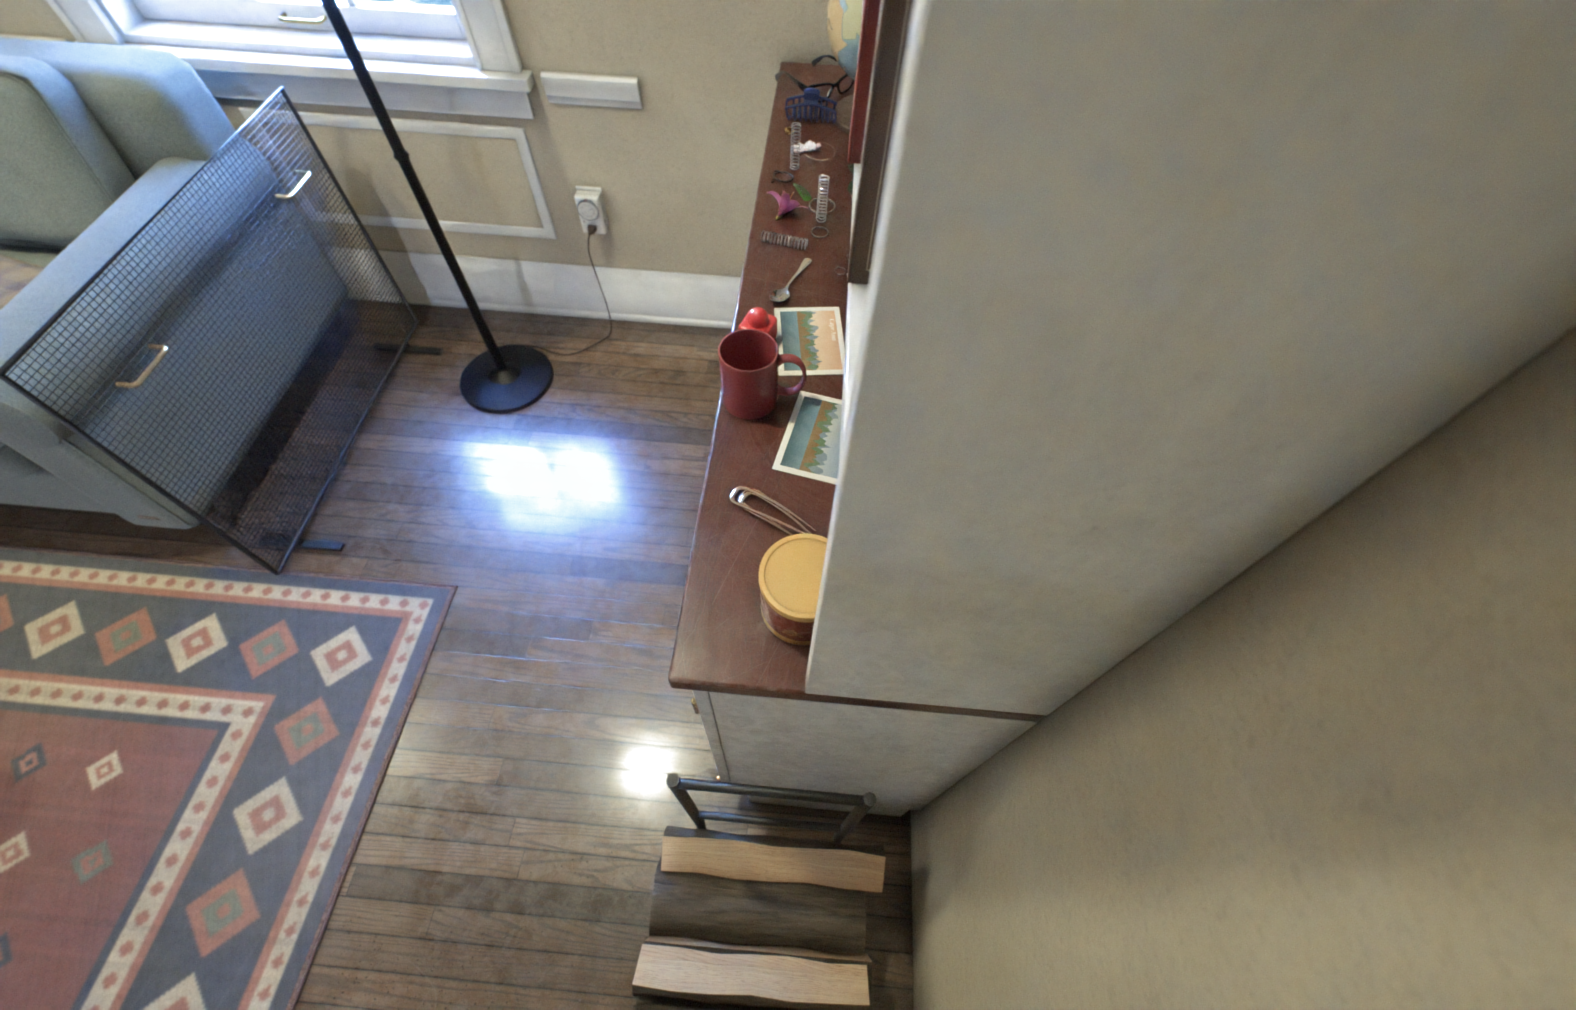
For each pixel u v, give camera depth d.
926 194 0.229
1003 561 0.443
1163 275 0.248
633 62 1.564
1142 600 0.473
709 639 0.763
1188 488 0.358
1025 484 0.367
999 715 0.738
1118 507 0.378
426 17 1.590
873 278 0.275
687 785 0.878
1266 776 0.396
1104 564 0.435
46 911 1.287
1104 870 0.578
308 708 1.506
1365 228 0.226
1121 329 0.271
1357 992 0.323
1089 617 0.505
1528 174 0.207
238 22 1.635
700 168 1.771
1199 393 0.298
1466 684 0.284
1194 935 0.449
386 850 1.362
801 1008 1.055
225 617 1.617
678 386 2.063
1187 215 0.228
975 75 0.197
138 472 1.285
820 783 1.175
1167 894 0.484
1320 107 0.196
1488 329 0.256
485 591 1.677
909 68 0.205
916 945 1.264
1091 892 0.598
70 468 1.387
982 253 0.247
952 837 1.075
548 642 1.609
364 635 1.601
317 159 1.673
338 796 1.409
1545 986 0.246
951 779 1.051
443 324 2.184
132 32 1.609
